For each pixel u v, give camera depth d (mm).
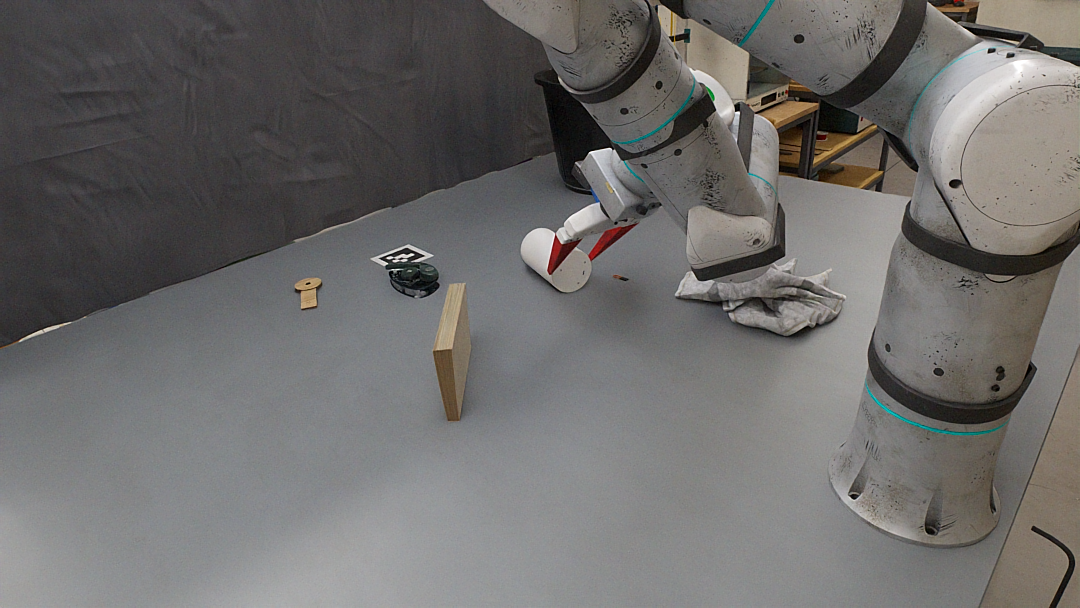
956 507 580
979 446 553
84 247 1114
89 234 1110
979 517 589
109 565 633
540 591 579
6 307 1053
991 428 546
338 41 1347
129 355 1006
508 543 630
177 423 839
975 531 587
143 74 1101
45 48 993
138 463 772
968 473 567
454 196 1595
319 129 1373
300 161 1357
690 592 567
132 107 1105
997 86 421
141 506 706
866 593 552
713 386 834
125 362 987
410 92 1504
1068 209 436
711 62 2459
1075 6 3762
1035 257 460
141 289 1199
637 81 593
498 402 835
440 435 784
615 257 1210
